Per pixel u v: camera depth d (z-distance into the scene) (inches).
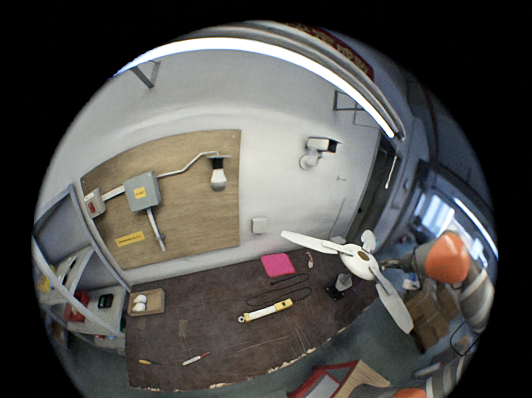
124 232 16.25
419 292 41.28
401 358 31.35
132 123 6.06
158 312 20.88
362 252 22.06
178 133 11.82
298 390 28.75
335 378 30.87
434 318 26.72
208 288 28.11
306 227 37.50
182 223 21.83
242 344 20.13
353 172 29.33
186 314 22.58
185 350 17.14
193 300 25.26
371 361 36.39
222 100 10.46
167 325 19.74
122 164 9.35
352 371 18.10
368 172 31.11
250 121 14.71
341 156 24.59
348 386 15.20
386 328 48.65
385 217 60.91
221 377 14.90
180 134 11.73
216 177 15.68
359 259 20.53
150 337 16.61
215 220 24.55
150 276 26.25
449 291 23.82
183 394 24.01
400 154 28.70
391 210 59.42
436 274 5.47
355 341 46.27
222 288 28.65
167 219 19.86
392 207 53.81
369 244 24.81
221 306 25.37
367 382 14.60
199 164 16.46
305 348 20.13
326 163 25.04
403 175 40.39
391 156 35.94
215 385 13.54
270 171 22.68
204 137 13.75
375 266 19.34
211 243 27.68
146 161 11.72
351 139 21.40
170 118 9.32
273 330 22.75
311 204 32.26
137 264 21.72
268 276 32.59
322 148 16.94
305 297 28.54
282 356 18.95
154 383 9.93
